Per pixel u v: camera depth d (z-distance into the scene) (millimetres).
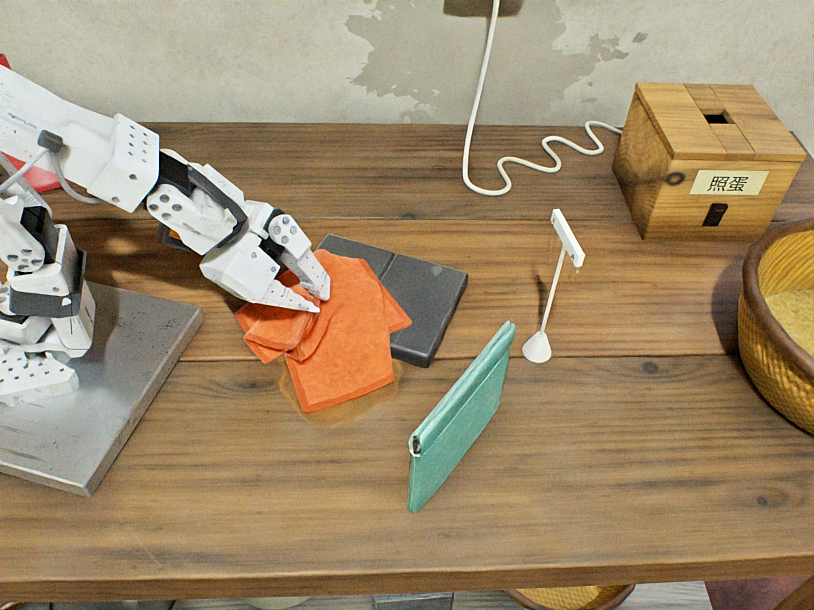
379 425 529
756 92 705
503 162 781
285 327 562
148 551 452
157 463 497
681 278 661
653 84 704
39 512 466
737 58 829
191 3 748
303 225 689
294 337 550
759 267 586
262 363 566
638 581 486
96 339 551
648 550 468
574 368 577
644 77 843
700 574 483
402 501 486
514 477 503
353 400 544
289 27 774
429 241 681
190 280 628
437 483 477
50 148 376
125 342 550
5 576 435
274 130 806
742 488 505
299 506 480
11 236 416
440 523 476
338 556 456
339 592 471
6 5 736
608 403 553
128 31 767
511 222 707
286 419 529
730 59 830
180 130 798
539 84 842
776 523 486
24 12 743
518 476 504
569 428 535
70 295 462
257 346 571
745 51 823
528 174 768
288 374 559
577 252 474
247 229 485
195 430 518
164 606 1000
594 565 461
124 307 576
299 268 528
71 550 449
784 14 790
